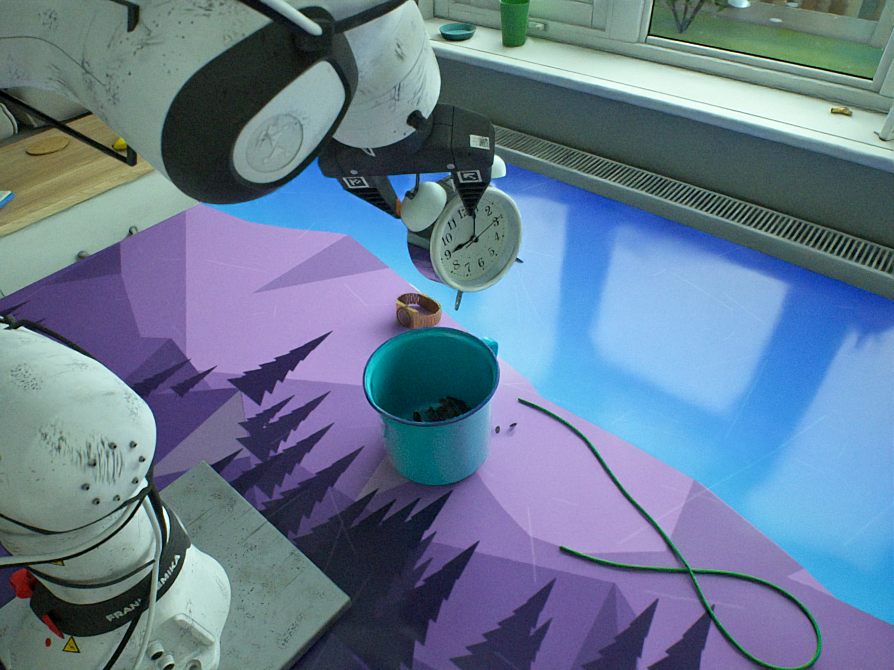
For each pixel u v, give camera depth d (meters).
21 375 0.352
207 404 0.878
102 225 1.386
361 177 0.501
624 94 1.292
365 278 1.090
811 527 0.703
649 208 1.305
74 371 0.368
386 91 0.355
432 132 0.443
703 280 1.054
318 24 0.265
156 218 1.483
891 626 0.616
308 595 0.646
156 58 0.265
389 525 0.726
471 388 0.816
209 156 0.280
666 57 1.400
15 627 0.627
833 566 0.667
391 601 0.657
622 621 0.633
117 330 1.007
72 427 0.342
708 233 1.247
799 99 1.238
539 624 0.634
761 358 0.910
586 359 0.921
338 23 0.276
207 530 0.707
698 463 0.775
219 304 1.049
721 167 1.287
